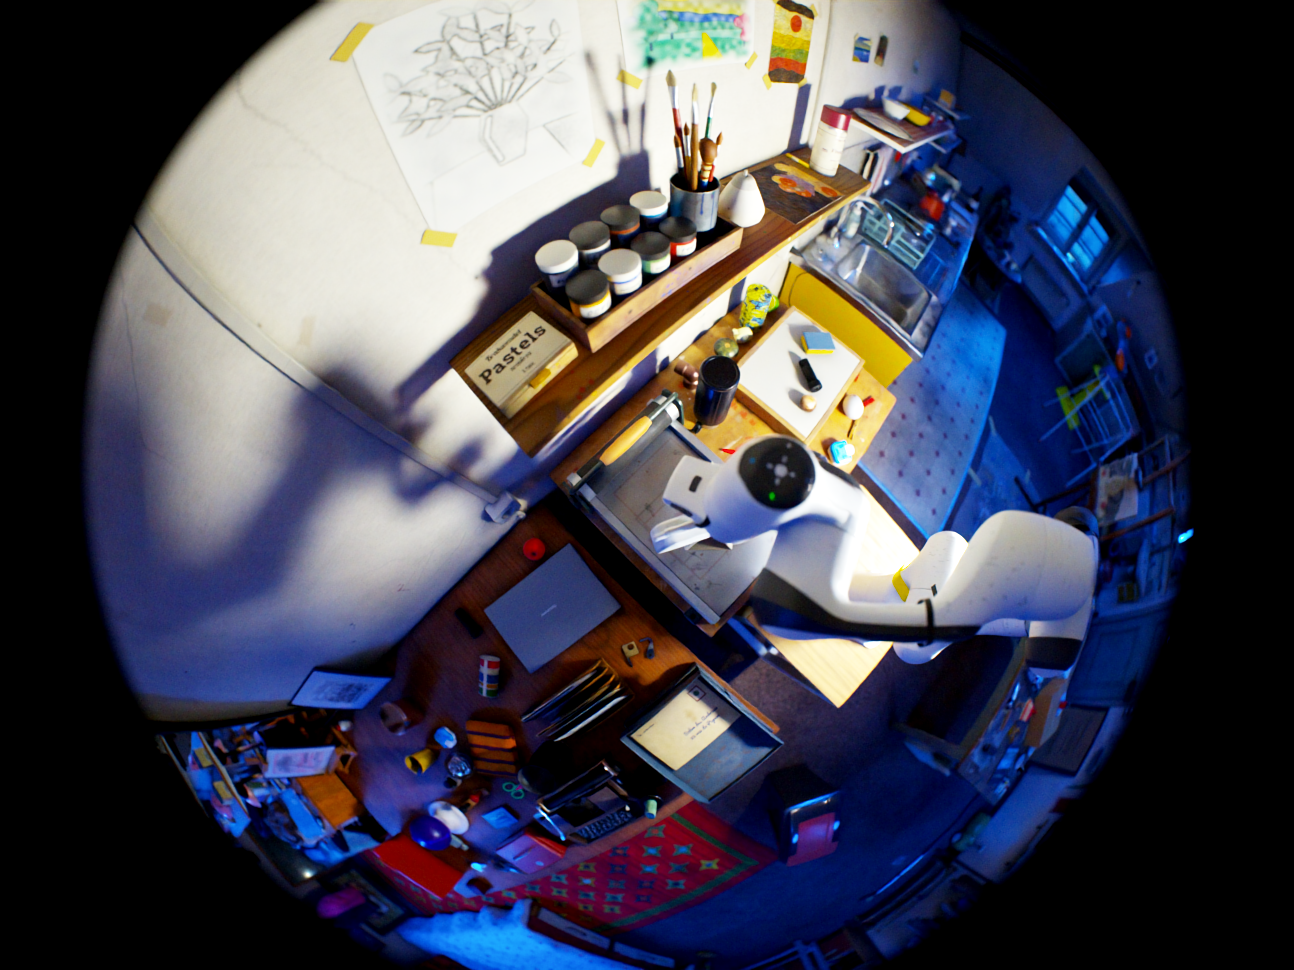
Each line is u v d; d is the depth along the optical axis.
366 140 0.177
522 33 0.168
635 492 0.961
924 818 1.007
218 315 0.155
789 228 0.543
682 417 0.978
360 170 0.199
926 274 1.144
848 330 1.232
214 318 0.156
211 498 0.239
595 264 0.447
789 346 1.034
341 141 0.156
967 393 1.911
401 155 0.220
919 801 1.090
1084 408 1.751
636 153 0.429
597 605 0.985
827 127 0.486
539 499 1.111
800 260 1.162
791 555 0.342
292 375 0.282
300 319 0.259
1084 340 1.401
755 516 0.330
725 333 1.127
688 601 0.875
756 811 1.280
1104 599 1.051
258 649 0.417
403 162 0.228
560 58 0.224
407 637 0.989
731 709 0.792
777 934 0.724
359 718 0.883
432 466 0.609
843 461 0.952
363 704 0.889
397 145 0.207
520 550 1.064
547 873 0.681
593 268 0.453
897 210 1.285
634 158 0.436
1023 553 0.197
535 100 0.263
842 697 0.752
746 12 0.226
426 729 0.886
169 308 0.091
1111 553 1.068
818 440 1.007
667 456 0.985
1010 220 1.625
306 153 0.135
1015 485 1.680
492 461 0.776
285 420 0.312
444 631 0.995
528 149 0.320
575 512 1.463
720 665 1.580
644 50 0.260
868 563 0.857
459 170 0.284
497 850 0.669
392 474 0.549
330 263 0.249
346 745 0.812
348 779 0.774
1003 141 0.937
